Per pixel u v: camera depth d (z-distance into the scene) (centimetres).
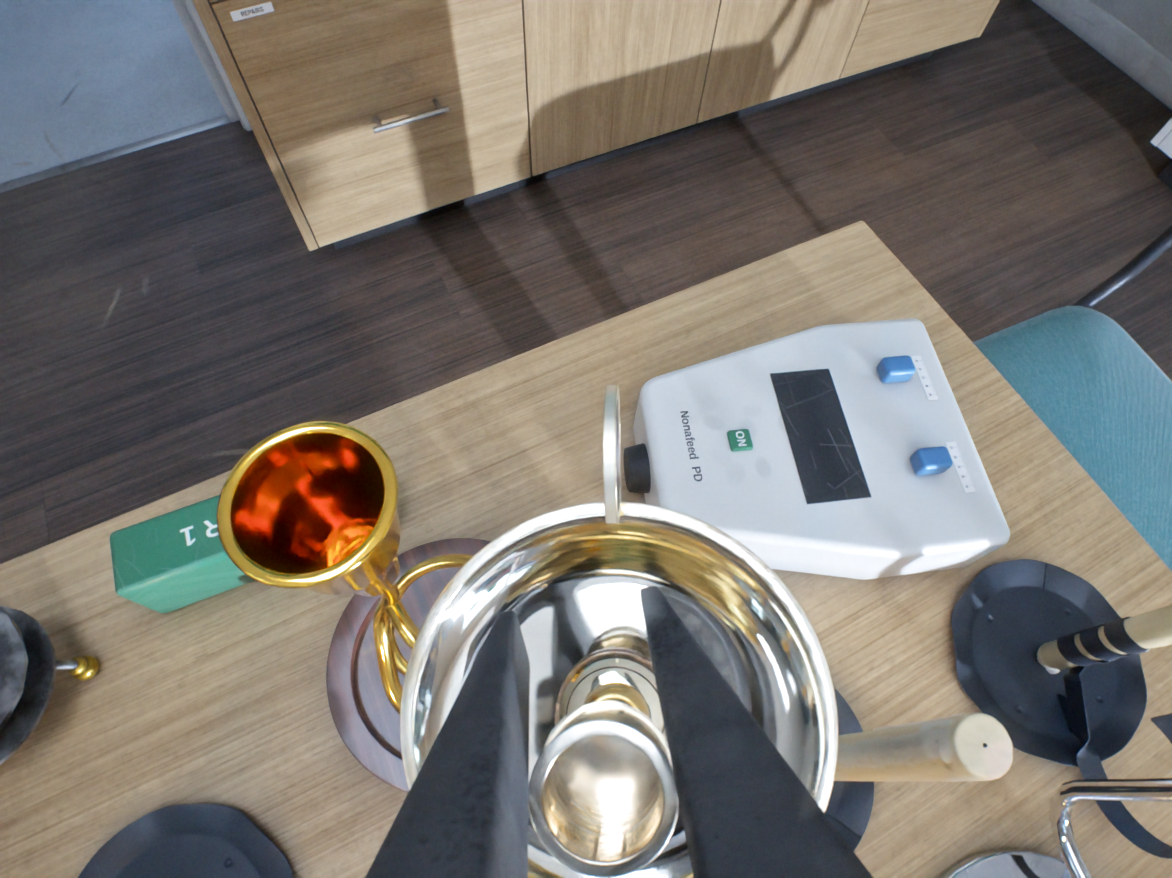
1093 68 193.9
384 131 122.2
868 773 23.1
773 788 9.1
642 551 18.7
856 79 184.9
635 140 153.9
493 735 10.9
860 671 40.1
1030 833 36.4
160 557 36.5
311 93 110.0
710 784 9.3
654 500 40.5
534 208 157.7
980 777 17.1
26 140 162.6
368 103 116.2
